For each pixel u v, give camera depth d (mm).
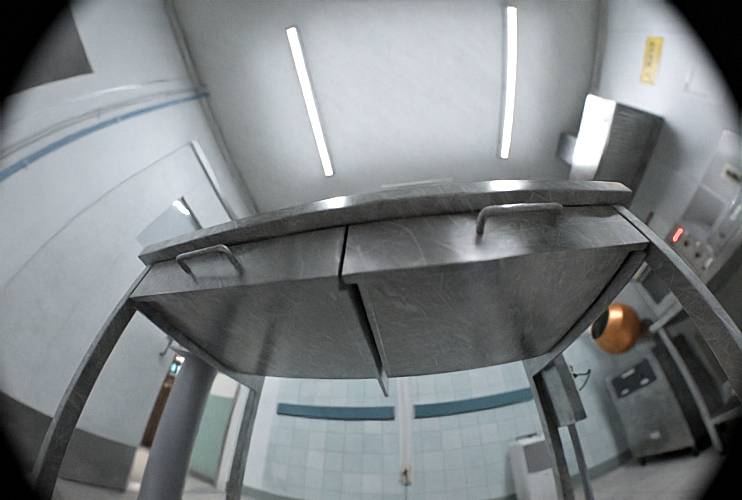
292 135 1700
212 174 1519
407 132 1687
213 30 978
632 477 514
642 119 696
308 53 1226
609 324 1058
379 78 1379
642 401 712
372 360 431
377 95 1476
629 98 812
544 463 865
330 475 1258
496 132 1609
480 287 306
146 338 897
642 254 219
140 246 919
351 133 1704
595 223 254
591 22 728
